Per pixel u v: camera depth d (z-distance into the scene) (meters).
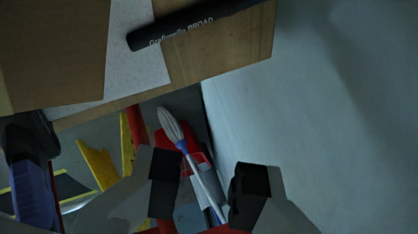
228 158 1.588
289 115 0.451
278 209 0.101
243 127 0.863
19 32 0.112
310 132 0.391
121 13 0.244
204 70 0.350
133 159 1.924
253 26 0.312
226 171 2.017
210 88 1.327
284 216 0.099
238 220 0.112
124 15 0.246
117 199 0.092
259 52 0.353
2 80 0.127
